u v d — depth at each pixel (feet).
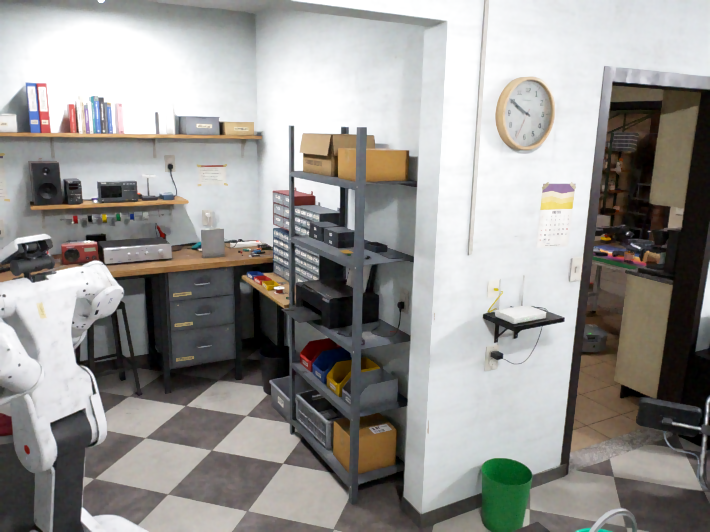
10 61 12.248
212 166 14.702
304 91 12.385
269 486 9.964
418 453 8.873
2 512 6.609
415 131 9.042
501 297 8.826
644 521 9.282
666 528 9.129
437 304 8.257
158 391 13.387
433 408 8.627
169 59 13.717
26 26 12.257
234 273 13.471
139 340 14.725
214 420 12.137
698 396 11.476
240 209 15.284
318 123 11.943
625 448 11.416
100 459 10.647
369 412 9.400
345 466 9.899
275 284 12.396
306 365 11.014
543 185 8.764
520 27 7.958
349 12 6.986
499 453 9.523
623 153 32.911
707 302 11.540
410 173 9.260
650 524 9.214
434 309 8.250
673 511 9.544
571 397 10.097
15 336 4.878
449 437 8.906
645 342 12.894
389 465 10.038
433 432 8.726
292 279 11.036
